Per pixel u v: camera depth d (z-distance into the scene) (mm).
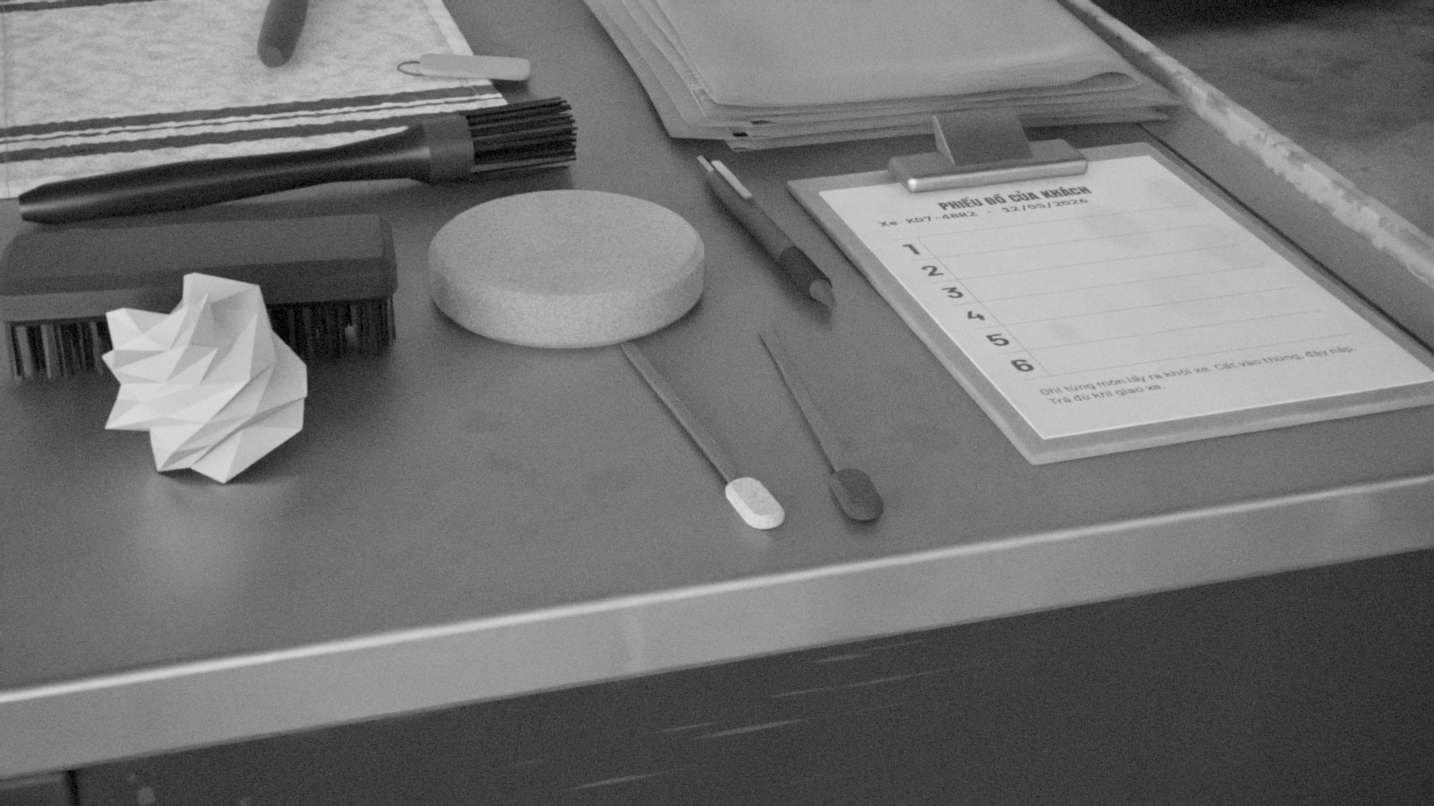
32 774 573
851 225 826
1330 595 692
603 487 656
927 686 659
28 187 846
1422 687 725
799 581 619
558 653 605
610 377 721
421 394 708
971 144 870
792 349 742
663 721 635
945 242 813
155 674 570
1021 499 654
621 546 627
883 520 642
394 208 845
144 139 892
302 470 662
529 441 681
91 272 695
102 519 635
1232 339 744
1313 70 3626
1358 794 740
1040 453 672
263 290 703
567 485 657
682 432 688
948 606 639
